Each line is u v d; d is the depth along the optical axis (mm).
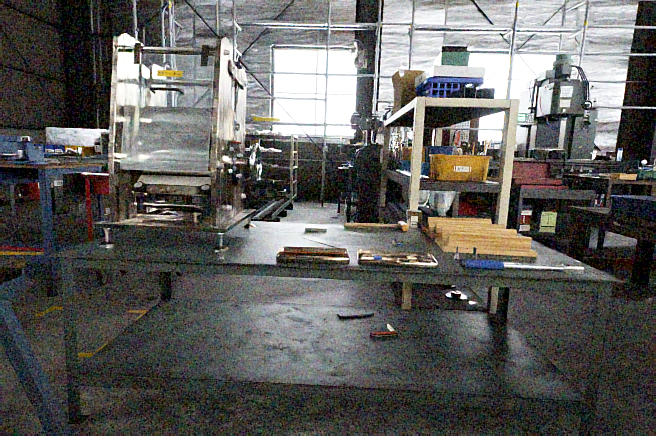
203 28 8280
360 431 1494
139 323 1896
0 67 6784
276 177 8679
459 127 7306
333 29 8185
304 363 1587
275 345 1724
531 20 8020
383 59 8233
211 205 1498
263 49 8295
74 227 4938
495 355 1711
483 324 2023
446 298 2495
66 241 4223
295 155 8012
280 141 8561
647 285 3427
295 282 3154
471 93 2224
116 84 1492
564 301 2959
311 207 7477
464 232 1767
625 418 1641
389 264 1373
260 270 1381
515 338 1881
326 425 1520
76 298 2683
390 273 1365
